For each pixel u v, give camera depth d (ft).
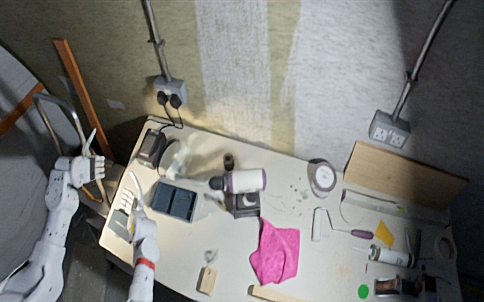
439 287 2.804
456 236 3.999
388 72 2.266
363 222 3.318
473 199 3.067
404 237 3.166
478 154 2.468
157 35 2.804
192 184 3.658
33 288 1.866
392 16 1.841
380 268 3.019
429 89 2.167
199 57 2.991
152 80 3.584
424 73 2.073
